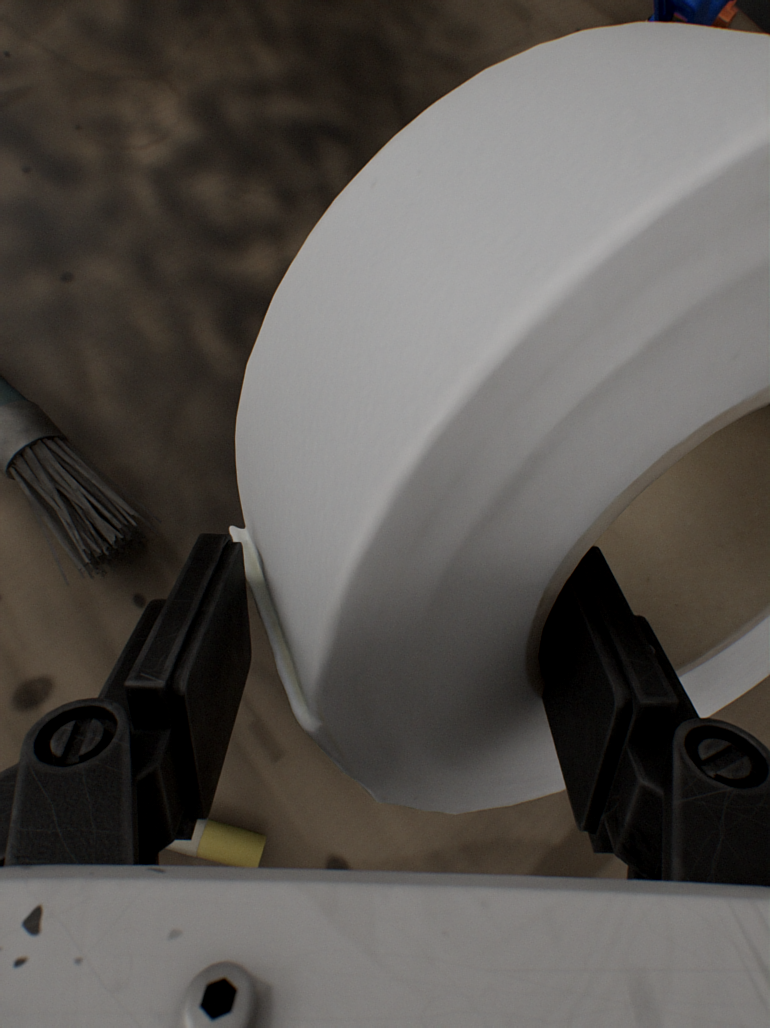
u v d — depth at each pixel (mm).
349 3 422
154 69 386
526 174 78
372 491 77
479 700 114
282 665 109
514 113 87
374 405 80
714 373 83
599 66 88
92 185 356
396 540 79
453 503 79
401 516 77
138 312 337
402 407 75
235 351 336
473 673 107
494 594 95
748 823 71
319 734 100
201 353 334
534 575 96
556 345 70
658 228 66
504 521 85
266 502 106
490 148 85
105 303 335
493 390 71
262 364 108
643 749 86
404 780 122
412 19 424
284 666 108
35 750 77
